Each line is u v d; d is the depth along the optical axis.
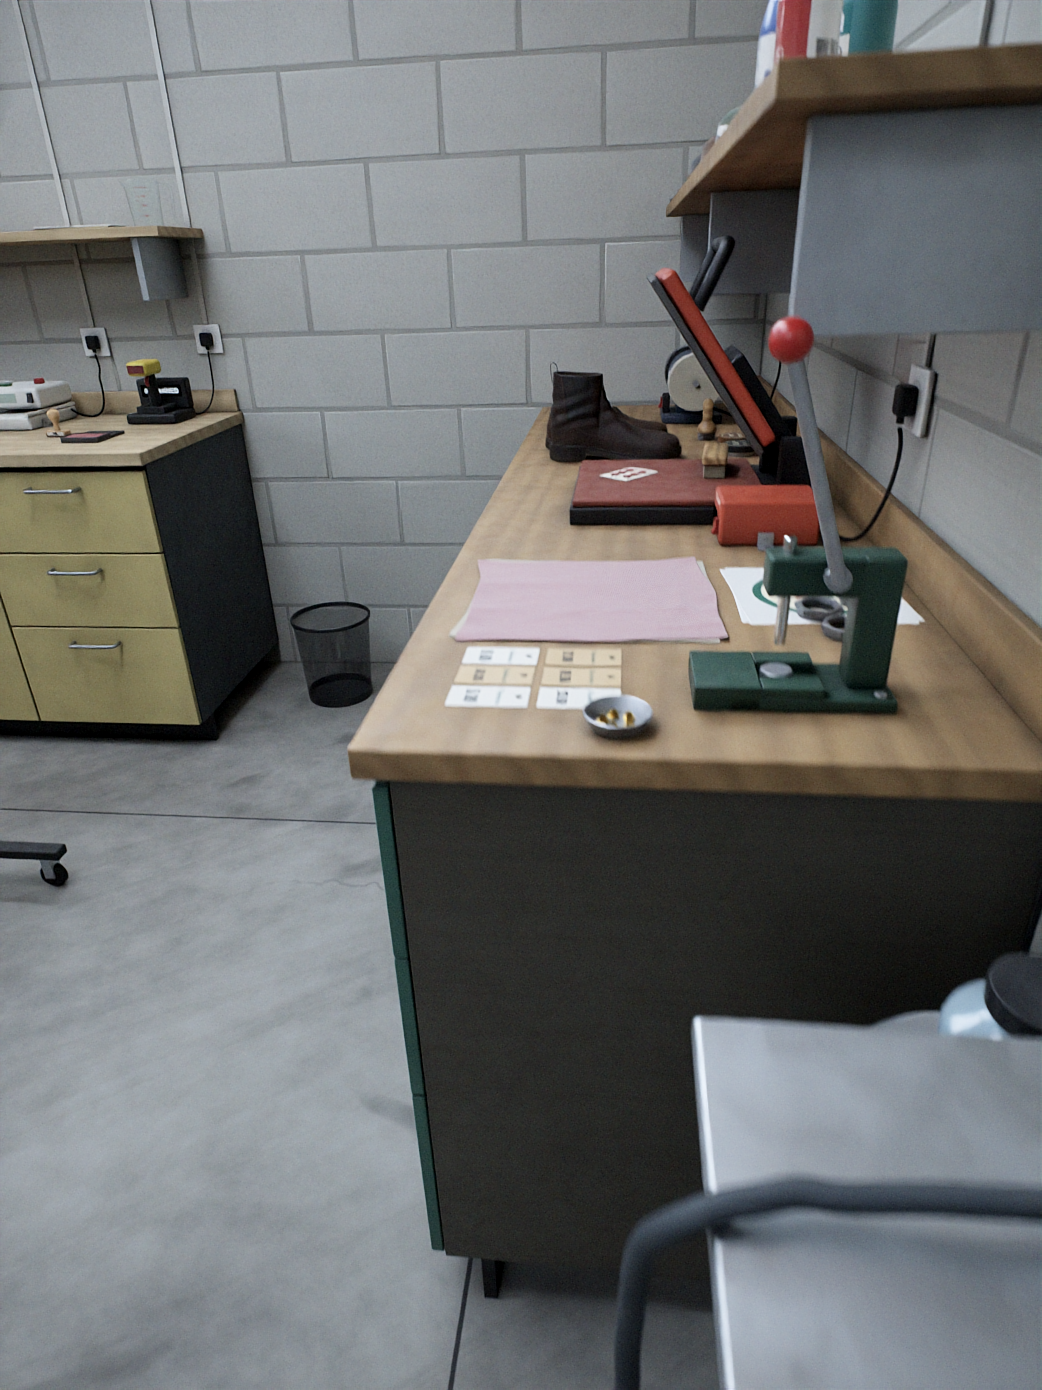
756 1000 0.917
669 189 2.413
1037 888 0.815
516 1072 1.009
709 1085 0.388
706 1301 1.212
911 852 0.813
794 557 0.813
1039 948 0.824
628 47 2.280
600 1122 1.032
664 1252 1.132
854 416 1.530
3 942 1.917
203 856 2.175
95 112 2.485
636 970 0.917
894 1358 0.290
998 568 0.931
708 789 0.795
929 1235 0.326
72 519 2.349
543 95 2.347
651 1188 1.077
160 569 2.387
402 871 0.892
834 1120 0.370
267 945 1.880
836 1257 0.320
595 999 0.943
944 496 1.092
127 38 2.395
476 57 2.326
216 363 2.767
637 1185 1.077
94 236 2.372
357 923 1.934
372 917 1.950
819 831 0.814
